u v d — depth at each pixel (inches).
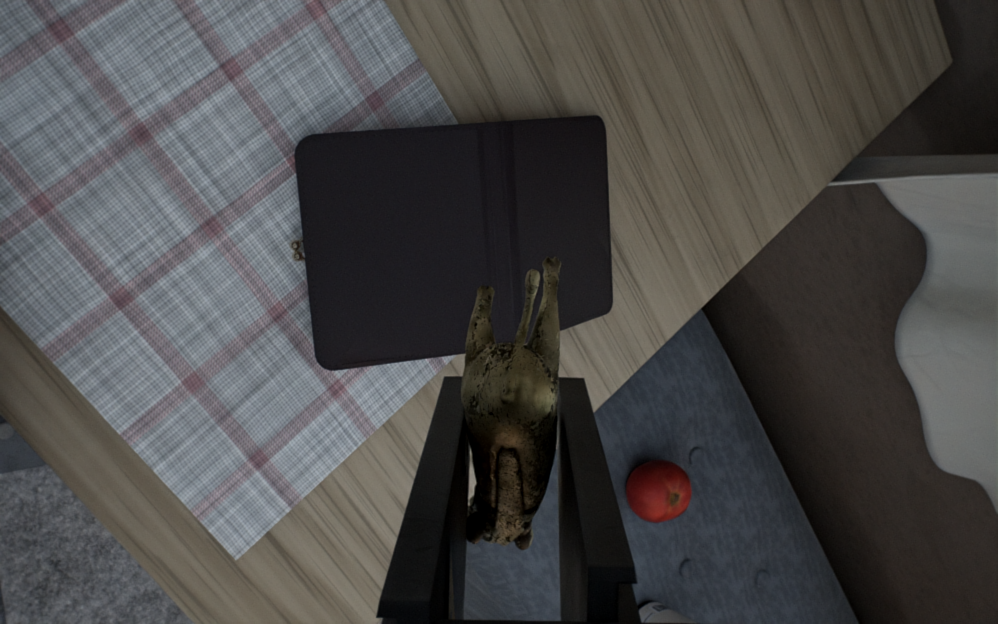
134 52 16.08
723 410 41.63
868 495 47.37
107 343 16.44
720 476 42.10
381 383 19.27
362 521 19.52
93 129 15.90
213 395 17.52
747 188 23.98
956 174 22.75
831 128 25.30
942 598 48.46
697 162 23.01
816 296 40.41
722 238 23.75
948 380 30.24
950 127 30.16
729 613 43.30
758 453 43.12
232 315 17.51
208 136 16.89
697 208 23.20
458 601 5.27
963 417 30.95
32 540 44.26
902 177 23.91
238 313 17.57
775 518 44.14
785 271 40.86
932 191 28.09
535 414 5.20
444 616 4.20
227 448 17.78
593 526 4.08
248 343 17.74
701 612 42.42
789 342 43.97
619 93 21.54
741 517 42.86
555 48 20.51
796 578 45.57
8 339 15.70
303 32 17.54
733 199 23.78
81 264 16.07
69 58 15.58
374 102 18.43
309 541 18.96
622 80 21.54
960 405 30.79
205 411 17.48
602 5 21.00
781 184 24.59
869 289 37.72
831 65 25.00
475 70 19.57
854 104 25.65
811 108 24.82
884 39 25.95
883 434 43.20
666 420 39.87
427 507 4.28
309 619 19.18
